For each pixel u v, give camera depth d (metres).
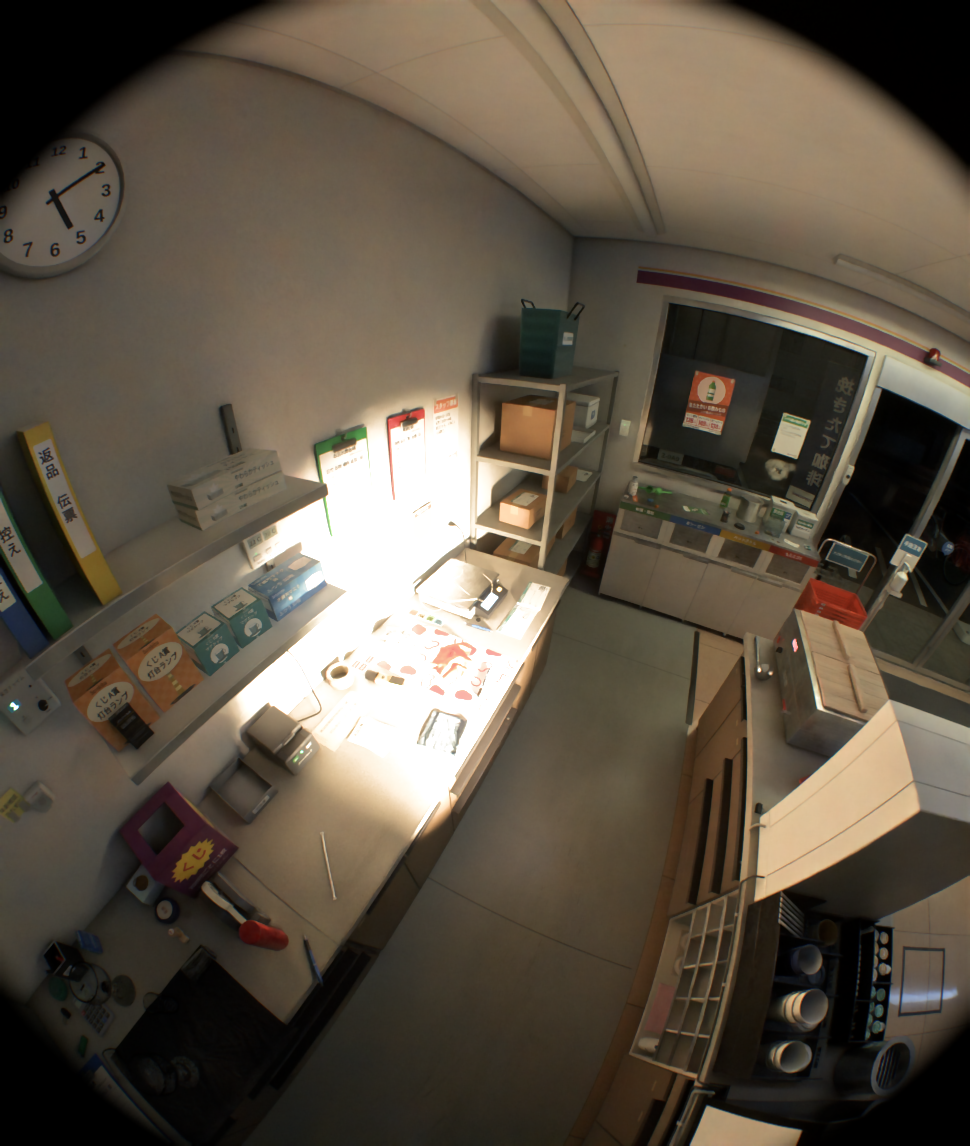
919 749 0.500
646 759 2.012
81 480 0.508
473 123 0.762
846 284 1.503
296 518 1.073
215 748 0.991
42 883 0.453
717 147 0.678
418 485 1.584
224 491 0.674
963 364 1.312
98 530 0.569
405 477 1.482
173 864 0.662
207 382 0.685
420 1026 0.994
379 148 0.725
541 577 2.017
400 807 1.042
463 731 1.258
